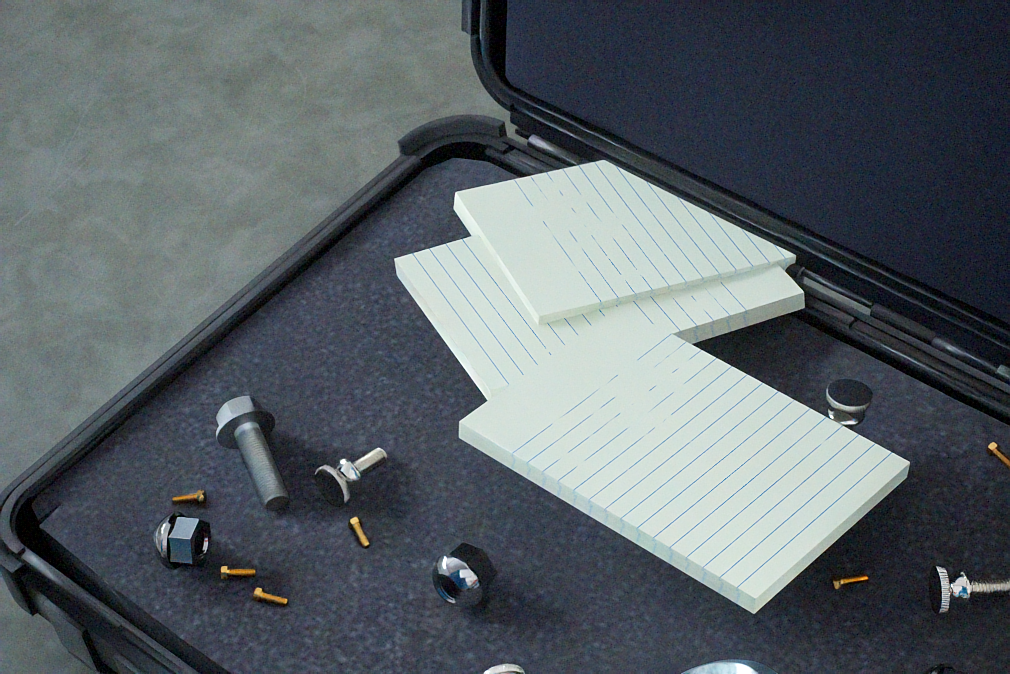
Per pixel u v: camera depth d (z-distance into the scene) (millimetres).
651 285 1046
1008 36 935
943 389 1020
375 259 1115
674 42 1062
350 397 1057
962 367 1016
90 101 1345
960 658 918
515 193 1101
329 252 1122
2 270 1257
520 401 984
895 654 923
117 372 1193
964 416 1001
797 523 926
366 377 1064
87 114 1337
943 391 1021
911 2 961
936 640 925
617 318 1026
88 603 988
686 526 925
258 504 1021
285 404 1059
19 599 1028
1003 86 947
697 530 924
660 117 1089
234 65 1349
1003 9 931
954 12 948
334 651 961
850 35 991
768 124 1045
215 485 1031
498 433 968
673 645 941
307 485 1024
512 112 1154
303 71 1337
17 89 1362
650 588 961
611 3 1079
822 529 923
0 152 1325
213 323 1092
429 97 1307
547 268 1055
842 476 947
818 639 934
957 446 990
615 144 1114
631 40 1081
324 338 1083
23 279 1250
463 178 1145
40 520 1033
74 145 1320
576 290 1043
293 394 1062
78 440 1053
